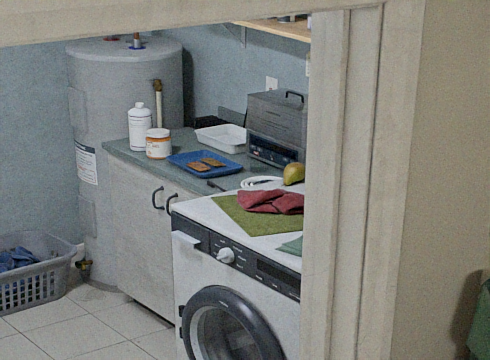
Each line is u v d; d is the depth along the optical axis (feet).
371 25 4.002
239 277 9.694
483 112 4.625
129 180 12.791
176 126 13.779
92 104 13.239
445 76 4.355
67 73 14.121
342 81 4.210
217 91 13.845
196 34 13.780
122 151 12.548
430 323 5.123
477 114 4.605
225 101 13.777
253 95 11.946
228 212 10.031
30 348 13.053
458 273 5.077
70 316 13.915
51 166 14.633
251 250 9.375
